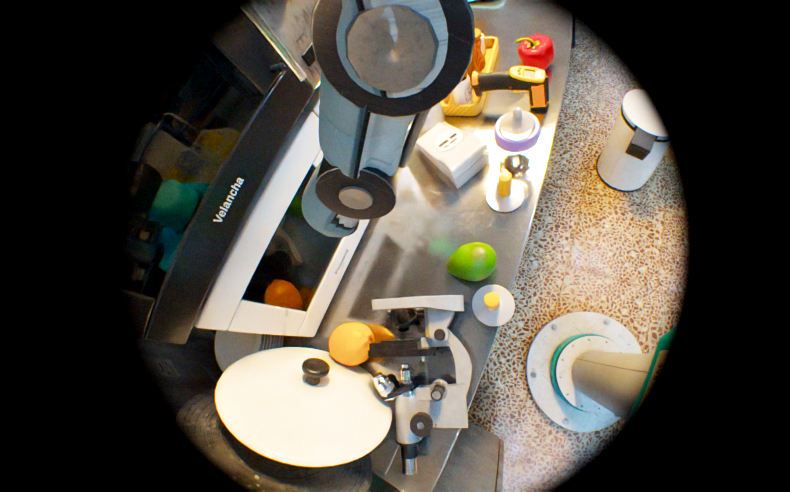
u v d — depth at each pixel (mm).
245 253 333
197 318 300
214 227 270
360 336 420
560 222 1180
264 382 323
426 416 333
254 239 339
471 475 549
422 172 573
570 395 828
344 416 313
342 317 521
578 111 1332
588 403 795
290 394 316
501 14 678
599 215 1120
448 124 554
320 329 530
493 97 574
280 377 343
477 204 497
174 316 248
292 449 245
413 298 377
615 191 1124
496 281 435
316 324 504
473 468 586
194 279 262
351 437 287
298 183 375
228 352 516
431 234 511
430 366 427
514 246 444
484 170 517
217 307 316
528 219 451
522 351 1058
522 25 629
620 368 501
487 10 707
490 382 1062
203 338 693
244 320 358
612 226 1082
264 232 350
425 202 543
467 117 581
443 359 423
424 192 552
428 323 386
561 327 994
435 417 354
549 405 912
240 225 327
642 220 1035
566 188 1221
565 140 1306
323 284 489
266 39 225
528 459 899
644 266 976
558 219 1188
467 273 395
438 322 382
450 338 386
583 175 1209
